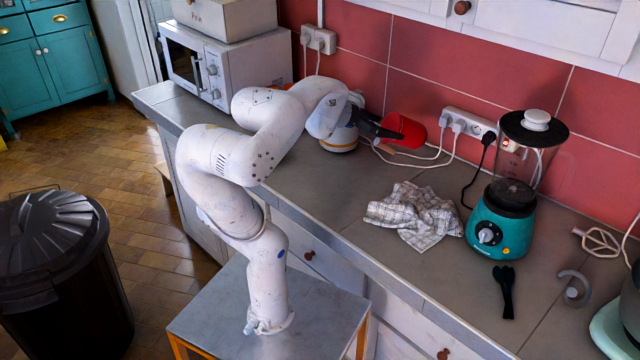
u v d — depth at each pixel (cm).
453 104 150.2
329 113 103.6
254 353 109.6
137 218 272.9
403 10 113.0
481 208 116.9
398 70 160.6
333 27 174.2
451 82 147.1
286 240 99.9
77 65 353.1
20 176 306.9
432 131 161.6
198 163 77.8
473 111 145.9
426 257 120.6
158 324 213.8
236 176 73.4
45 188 296.2
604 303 108.7
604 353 96.9
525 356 97.7
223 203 81.3
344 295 123.4
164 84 204.5
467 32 103.3
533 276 115.4
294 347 110.8
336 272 149.0
